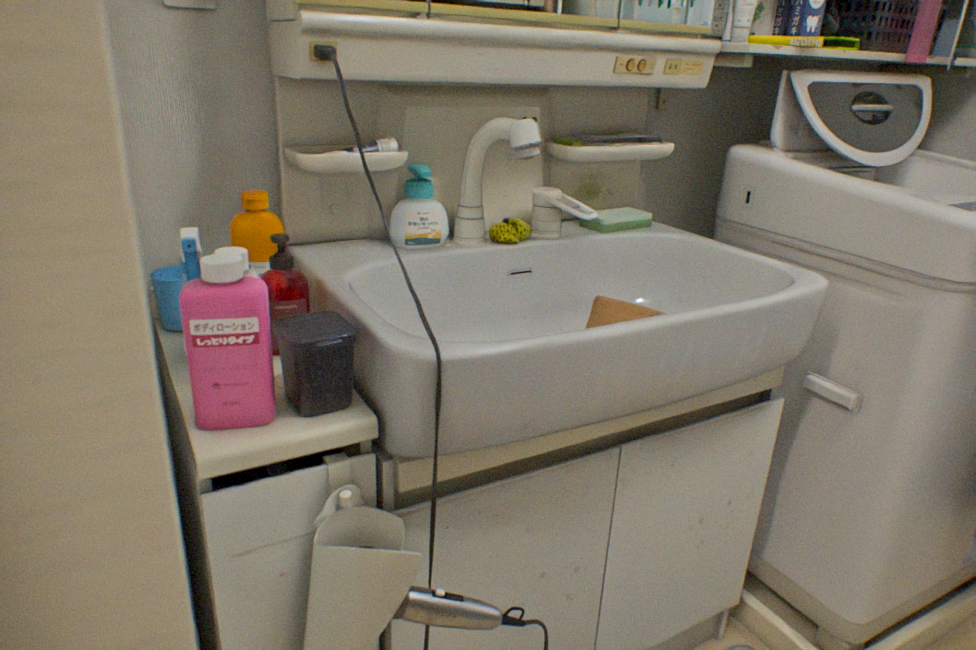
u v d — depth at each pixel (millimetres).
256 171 1083
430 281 1122
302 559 830
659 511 1134
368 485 842
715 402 1115
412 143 1144
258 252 1011
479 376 768
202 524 770
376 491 885
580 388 844
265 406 772
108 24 925
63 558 332
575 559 1067
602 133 1362
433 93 1148
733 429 1160
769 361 1045
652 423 1107
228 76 1018
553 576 1054
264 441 752
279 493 783
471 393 775
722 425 1141
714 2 1252
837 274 1225
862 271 1181
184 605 374
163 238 1049
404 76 977
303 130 1074
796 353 1094
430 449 807
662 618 1250
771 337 1009
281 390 863
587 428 984
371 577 710
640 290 1321
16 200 275
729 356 970
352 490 817
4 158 268
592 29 1138
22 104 265
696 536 1215
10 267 281
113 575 348
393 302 1084
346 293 917
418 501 918
